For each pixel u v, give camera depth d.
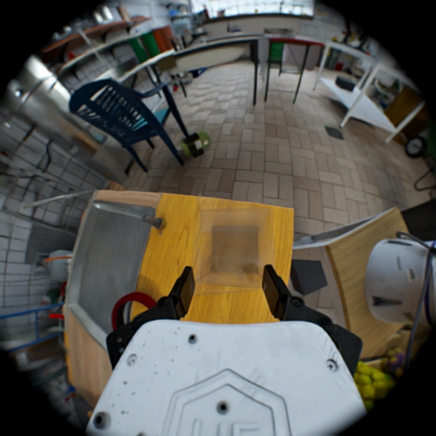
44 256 0.562
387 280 0.103
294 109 1.071
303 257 0.294
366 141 0.760
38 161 0.548
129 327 0.059
